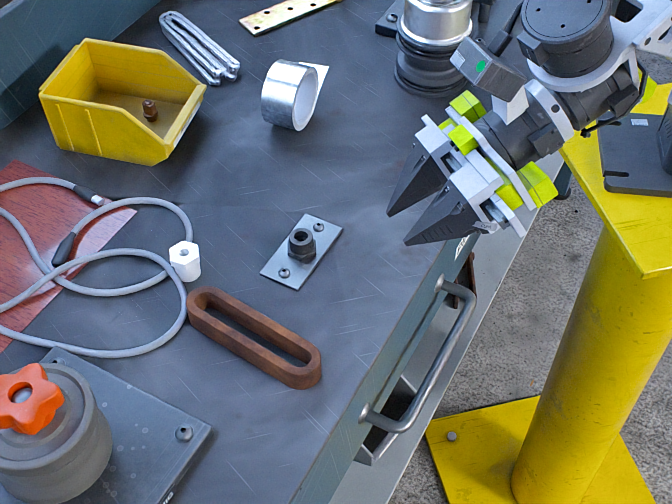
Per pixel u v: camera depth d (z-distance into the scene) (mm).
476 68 583
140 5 1047
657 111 946
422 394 762
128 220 813
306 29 1034
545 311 1841
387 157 872
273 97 857
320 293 750
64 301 748
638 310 998
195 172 861
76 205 828
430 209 643
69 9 935
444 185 640
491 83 586
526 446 1415
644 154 883
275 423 661
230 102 938
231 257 781
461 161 660
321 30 1032
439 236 641
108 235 800
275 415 666
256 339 717
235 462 639
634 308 999
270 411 669
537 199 613
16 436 551
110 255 779
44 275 767
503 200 607
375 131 901
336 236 792
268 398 677
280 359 673
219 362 701
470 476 1566
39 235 801
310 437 653
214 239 797
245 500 618
